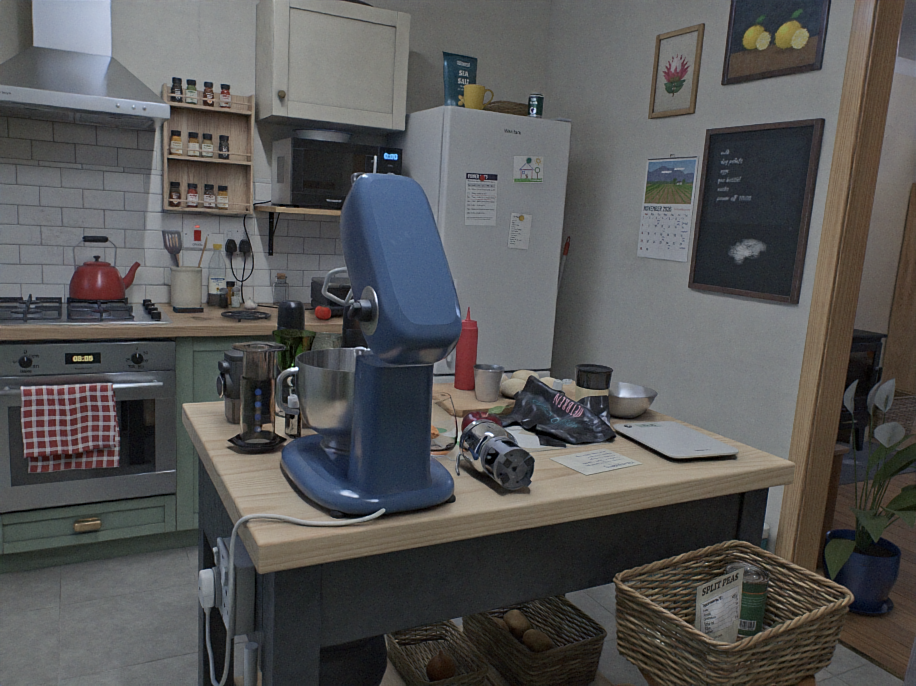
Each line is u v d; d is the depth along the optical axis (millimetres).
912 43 4629
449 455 1377
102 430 2516
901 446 4954
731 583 1175
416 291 1005
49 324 2472
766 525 2618
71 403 2445
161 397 2650
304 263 3416
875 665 2367
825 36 2412
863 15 2286
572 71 3627
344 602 1094
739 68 2722
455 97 3150
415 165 3180
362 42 3047
